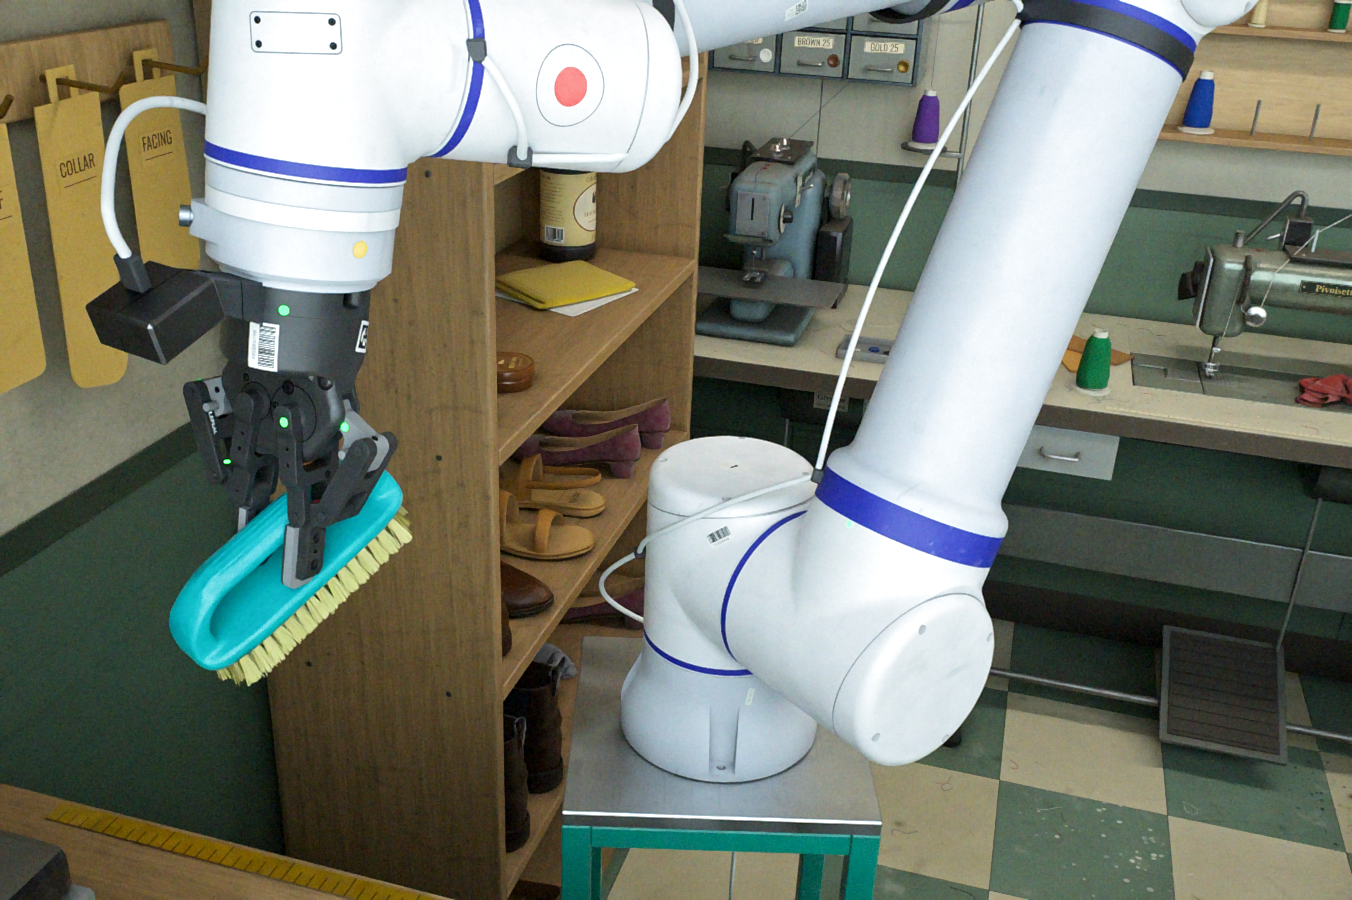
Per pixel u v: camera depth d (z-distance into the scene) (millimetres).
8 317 999
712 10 894
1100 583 2881
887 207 2689
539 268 1901
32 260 1097
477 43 639
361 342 682
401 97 630
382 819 1591
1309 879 2243
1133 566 2571
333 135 613
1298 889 2220
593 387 2182
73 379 1119
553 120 686
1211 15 954
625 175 2018
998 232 984
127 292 591
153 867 924
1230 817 2384
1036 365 1001
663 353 2120
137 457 1268
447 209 1240
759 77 2659
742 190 2302
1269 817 2388
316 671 1525
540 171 1954
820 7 961
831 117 2649
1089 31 956
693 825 1174
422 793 1554
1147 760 2529
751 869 2212
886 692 995
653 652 1223
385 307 1303
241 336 654
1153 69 959
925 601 1002
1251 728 2454
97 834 952
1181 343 2491
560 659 2017
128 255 580
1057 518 2577
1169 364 2378
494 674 1450
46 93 1061
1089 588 2894
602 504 1869
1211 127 2442
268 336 649
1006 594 2955
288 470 686
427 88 634
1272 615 2797
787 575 1069
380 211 646
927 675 1021
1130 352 2435
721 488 1143
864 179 2680
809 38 2452
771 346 2385
